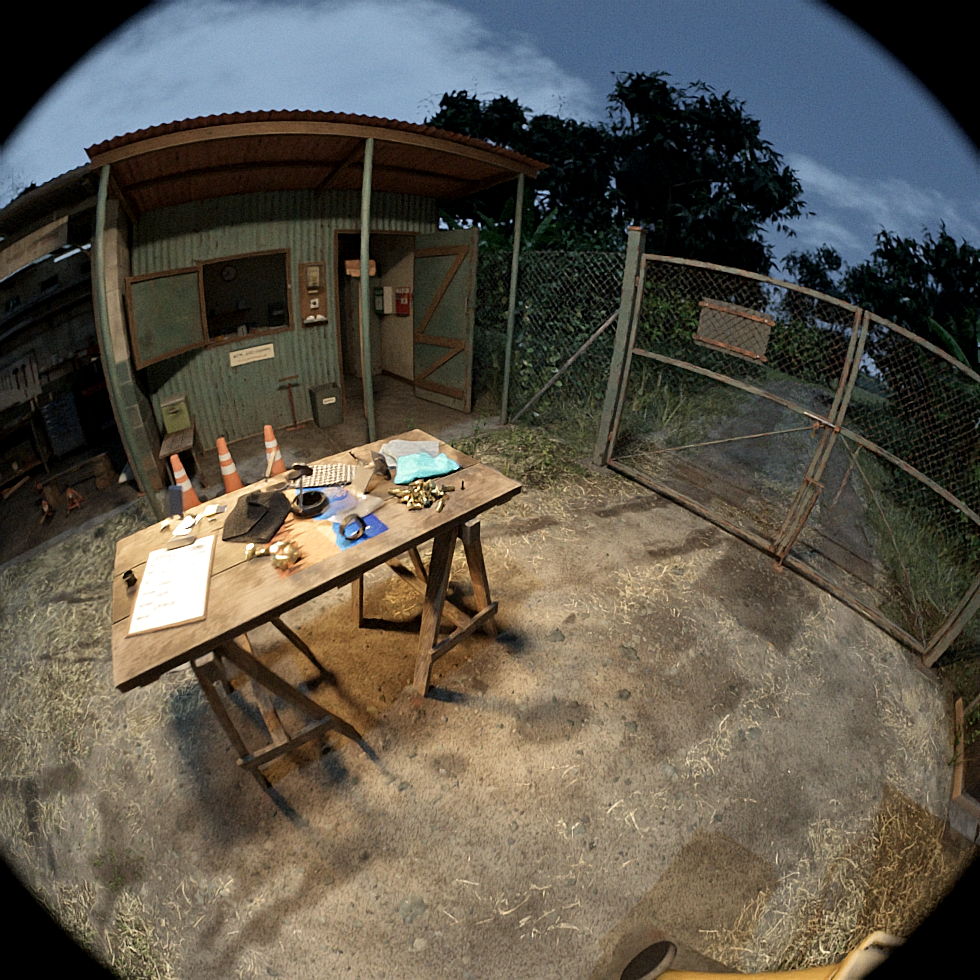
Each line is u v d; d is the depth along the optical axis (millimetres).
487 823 891
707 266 1758
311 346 3297
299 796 875
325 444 3171
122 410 1409
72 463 2715
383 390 4691
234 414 3069
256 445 3127
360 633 1528
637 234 2011
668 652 1502
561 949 488
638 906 590
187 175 1251
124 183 899
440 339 3749
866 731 903
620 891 651
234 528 823
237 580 689
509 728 1205
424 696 1300
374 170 2185
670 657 1477
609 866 737
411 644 1508
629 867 724
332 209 2656
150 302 1759
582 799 961
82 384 2693
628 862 740
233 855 606
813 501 1704
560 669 1439
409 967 415
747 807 819
